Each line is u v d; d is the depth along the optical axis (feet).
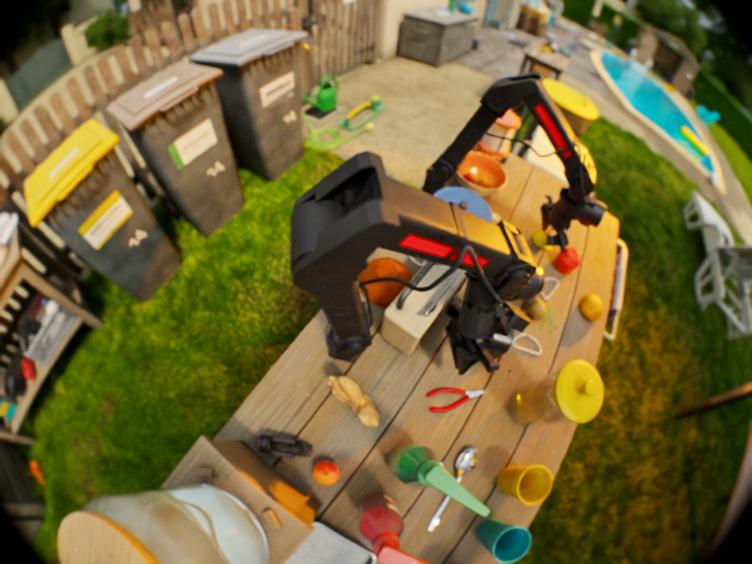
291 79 4.732
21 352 3.040
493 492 1.533
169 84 3.144
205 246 5.288
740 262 4.259
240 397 4.062
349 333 1.515
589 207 1.824
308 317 4.598
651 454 3.488
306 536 1.003
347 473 1.595
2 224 2.061
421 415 1.798
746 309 4.118
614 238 2.673
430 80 9.275
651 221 6.576
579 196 1.778
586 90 11.445
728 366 4.154
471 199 2.410
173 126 3.352
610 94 12.162
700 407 3.026
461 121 7.888
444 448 1.691
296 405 1.792
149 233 4.004
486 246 0.996
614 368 4.439
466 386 1.899
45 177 2.238
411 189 0.884
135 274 4.073
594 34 24.420
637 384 4.163
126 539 0.378
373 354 1.991
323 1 6.092
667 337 4.603
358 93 8.426
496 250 1.031
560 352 2.028
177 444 3.560
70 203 2.406
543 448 1.669
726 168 12.233
